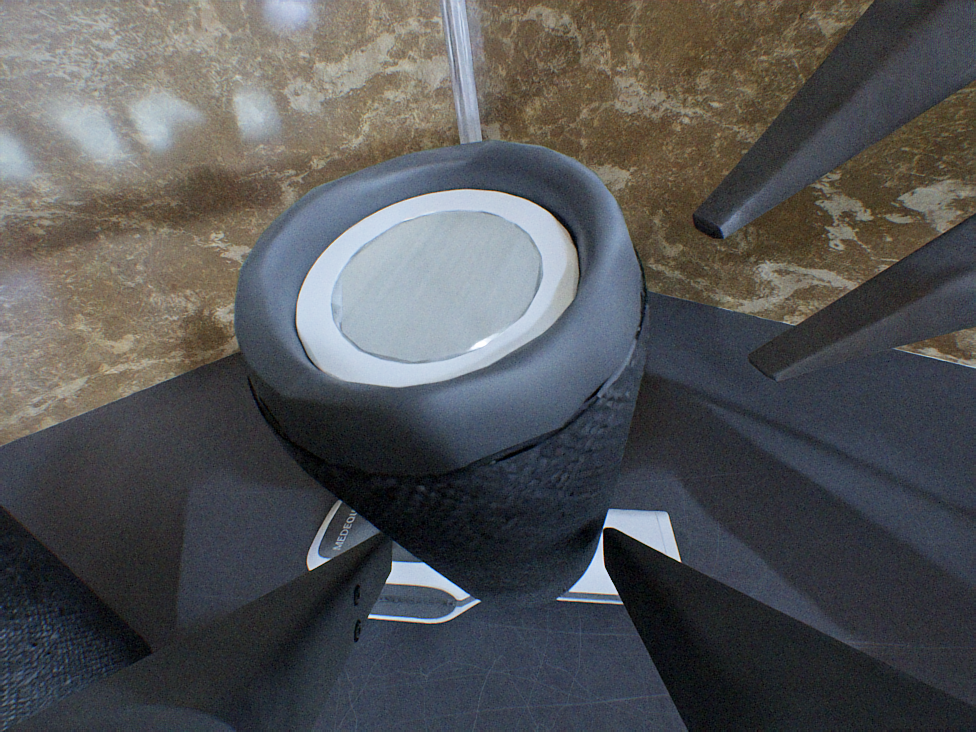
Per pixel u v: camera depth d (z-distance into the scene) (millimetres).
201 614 293
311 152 628
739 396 411
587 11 538
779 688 55
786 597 253
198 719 53
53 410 532
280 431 64
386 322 71
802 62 405
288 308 74
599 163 615
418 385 53
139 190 519
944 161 363
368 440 54
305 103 604
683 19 463
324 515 353
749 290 529
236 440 458
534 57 623
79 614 210
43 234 479
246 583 309
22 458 482
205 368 616
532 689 231
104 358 548
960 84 87
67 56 449
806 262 471
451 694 234
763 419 381
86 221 498
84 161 481
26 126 446
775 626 69
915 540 272
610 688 227
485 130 761
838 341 125
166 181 533
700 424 386
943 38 81
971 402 365
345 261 83
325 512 356
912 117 90
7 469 468
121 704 56
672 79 496
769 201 97
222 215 582
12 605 181
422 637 261
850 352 127
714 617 73
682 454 358
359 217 89
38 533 379
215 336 623
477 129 764
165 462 442
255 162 587
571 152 643
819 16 384
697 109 489
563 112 625
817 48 393
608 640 246
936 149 363
